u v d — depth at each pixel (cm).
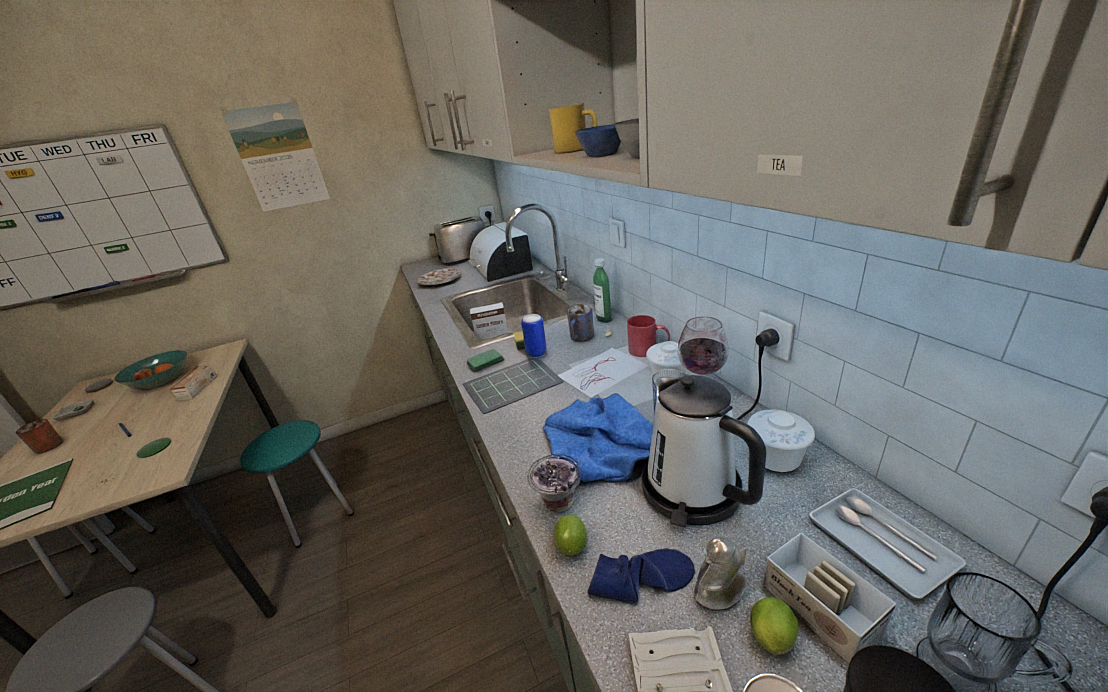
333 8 191.3
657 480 80.6
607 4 108.5
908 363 70.7
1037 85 26.9
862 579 60.4
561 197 172.8
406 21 184.3
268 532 209.8
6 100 166.1
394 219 233.8
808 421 92.8
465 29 119.6
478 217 235.9
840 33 36.0
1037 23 26.2
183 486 135.9
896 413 74.9
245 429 247.0
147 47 174.6
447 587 173.4
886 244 68.5
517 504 87.8
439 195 237.7
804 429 82.6
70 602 190.2
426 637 157.8
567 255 184.1
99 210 187.1
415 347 266.3
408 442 254.7
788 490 82.3
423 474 230.2
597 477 88.9
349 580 181.8
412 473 231.9
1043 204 28.2
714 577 62.8
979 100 29.5
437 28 144.5
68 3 162.6
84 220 186.5
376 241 234.7
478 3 105.7
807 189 42.6
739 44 44.8
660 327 125.7
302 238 221.0
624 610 67.3
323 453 256.1
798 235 82.1
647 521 80.4
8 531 125.2
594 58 112.3
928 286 64.9
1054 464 57.5
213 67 184.1
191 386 179.0
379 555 190.4
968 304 61.0
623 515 82.2
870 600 60.4
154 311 209.5
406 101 215.0
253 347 232.1
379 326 253.0
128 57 173.7
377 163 220.6
